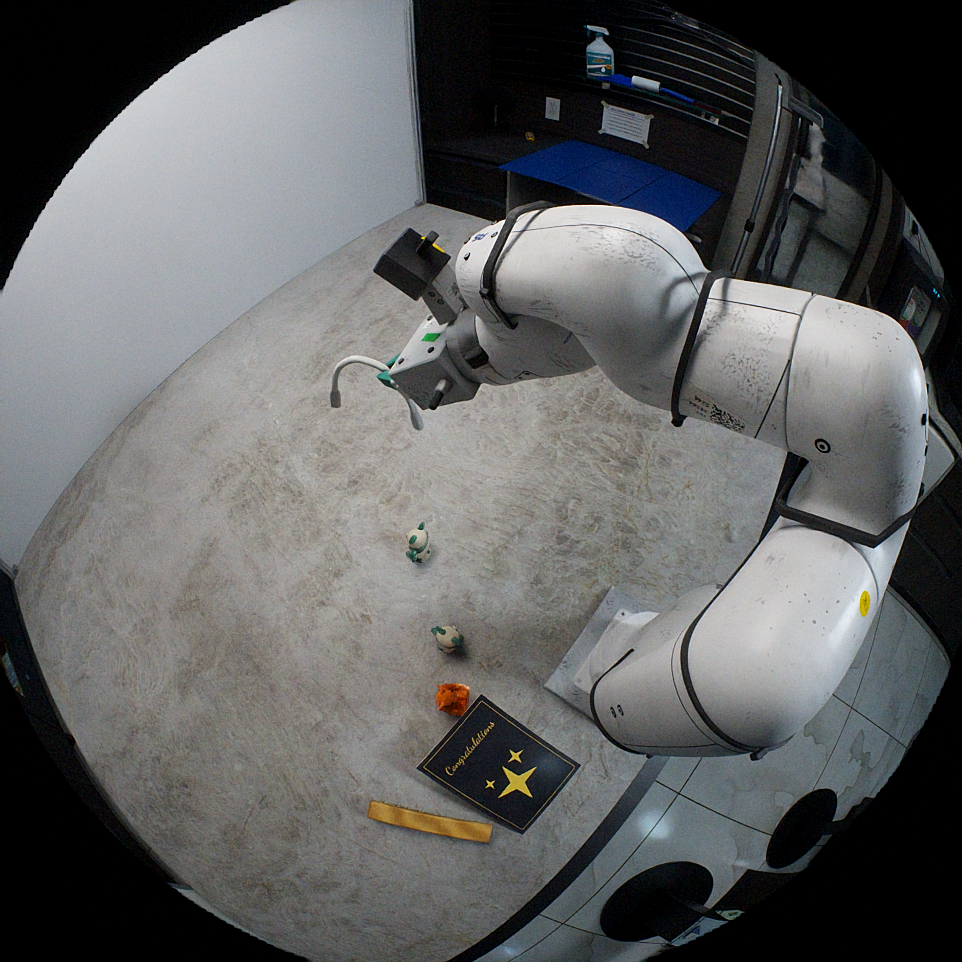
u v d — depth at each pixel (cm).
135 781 45.2
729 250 157.1
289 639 61.3
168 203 65.0
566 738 54.0
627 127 140.3
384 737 54.3
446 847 45.9
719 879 89.1
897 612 134.6
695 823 105.6
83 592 62.7
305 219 98.9
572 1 91.9
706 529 69.4
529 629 62.3
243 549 68.7
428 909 39.9
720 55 82.1
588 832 46.4
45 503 70.1
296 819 46.9
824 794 97.3
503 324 28.6
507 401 83.3
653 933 76.9
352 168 99.3
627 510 71.6
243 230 86.1
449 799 49.8
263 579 66.1
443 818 46.1
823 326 13.8
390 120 96.6
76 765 88.8
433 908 40.1
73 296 56.8
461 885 42.5
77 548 67.5
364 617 63.3
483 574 66.7
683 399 21.0
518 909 39.9
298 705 56.2
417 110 98.8
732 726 14.6
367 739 54.1
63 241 46.1
